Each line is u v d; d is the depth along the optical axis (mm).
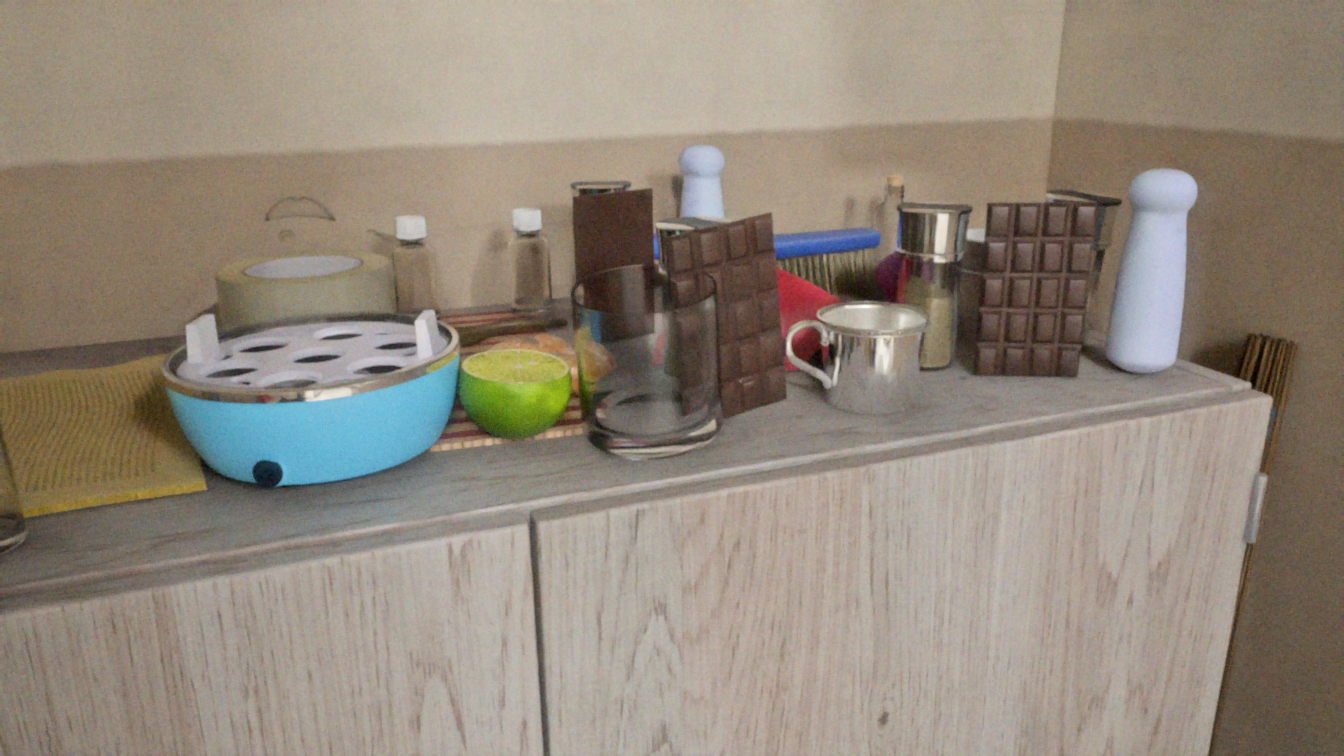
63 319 812
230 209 831
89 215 797
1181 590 683
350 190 860
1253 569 917
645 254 772
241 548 472
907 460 570
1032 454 600
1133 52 974
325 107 834
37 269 795
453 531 492
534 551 513
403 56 844
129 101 784
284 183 840
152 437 598
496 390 555
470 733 521
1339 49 785
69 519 504
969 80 1038
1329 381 826
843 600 582
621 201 747
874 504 570
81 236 799
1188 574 681
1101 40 1010
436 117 867
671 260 570
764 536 550
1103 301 1050
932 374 704
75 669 442
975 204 1085
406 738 509
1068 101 1063
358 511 508
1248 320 890
